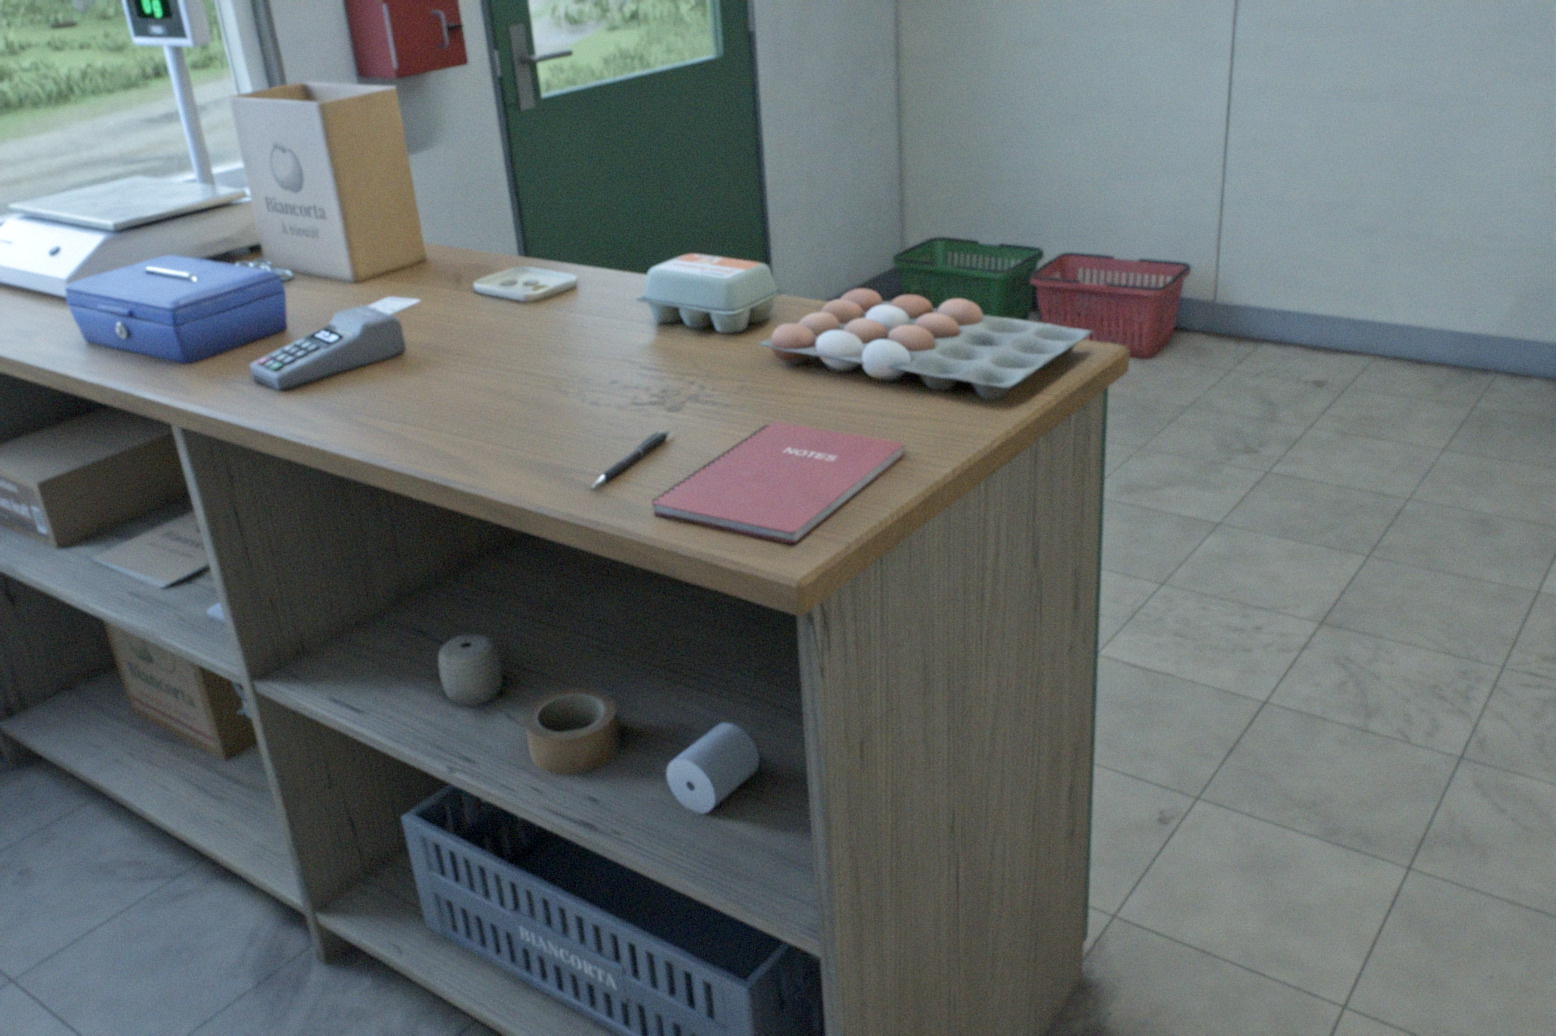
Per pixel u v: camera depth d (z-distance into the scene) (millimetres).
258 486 1786
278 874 2092
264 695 1835
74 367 1750
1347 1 3783
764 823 1494
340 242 2016
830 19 4323
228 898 2200
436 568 2062
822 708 1189
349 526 1916
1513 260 3782
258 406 1569
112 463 2300
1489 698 2470
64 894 2235
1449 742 2360
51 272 2038
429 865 1885
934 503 1258
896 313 1595
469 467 1365
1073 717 1684
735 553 1156
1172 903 2050
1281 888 2063
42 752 2454
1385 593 2828
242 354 1753
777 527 1169
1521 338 3846
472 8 3199
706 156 3983
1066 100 4373
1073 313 4489
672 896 1971
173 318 1695
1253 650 2665
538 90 3417
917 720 1341
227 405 1580
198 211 2165
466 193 3295
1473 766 2297
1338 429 3605
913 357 1506
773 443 1338
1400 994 1863
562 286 1912
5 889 2256
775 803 1524
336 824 2007
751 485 1252
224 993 2009
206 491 1726
